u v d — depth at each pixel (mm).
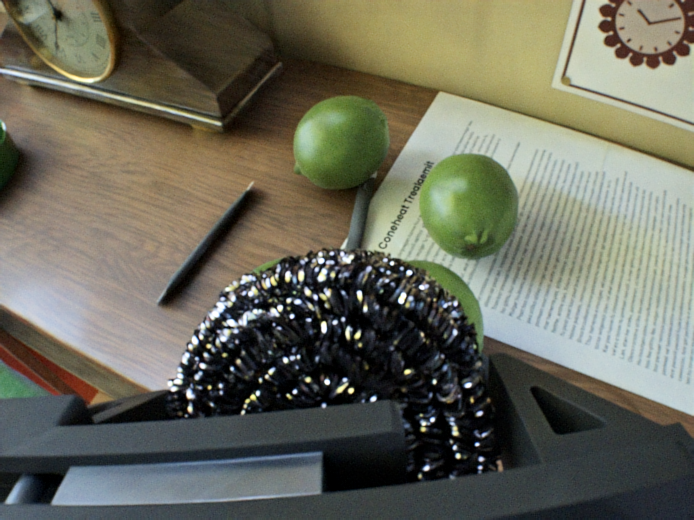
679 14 297
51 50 421
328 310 115
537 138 400
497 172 297
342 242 348
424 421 109
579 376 285
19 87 488
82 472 72
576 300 313
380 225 354
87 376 750
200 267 341
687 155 377
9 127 447
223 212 368
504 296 317
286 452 72
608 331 299
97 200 382
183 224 363
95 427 78
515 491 59
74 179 398
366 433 72
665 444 61
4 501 77
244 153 403
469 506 58
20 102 471
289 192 376
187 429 76
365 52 445
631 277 321
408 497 60
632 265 326
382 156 345
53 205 382
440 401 110
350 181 346
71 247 356
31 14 391
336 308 107
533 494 58
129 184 390
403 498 60
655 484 56
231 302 111
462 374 115
